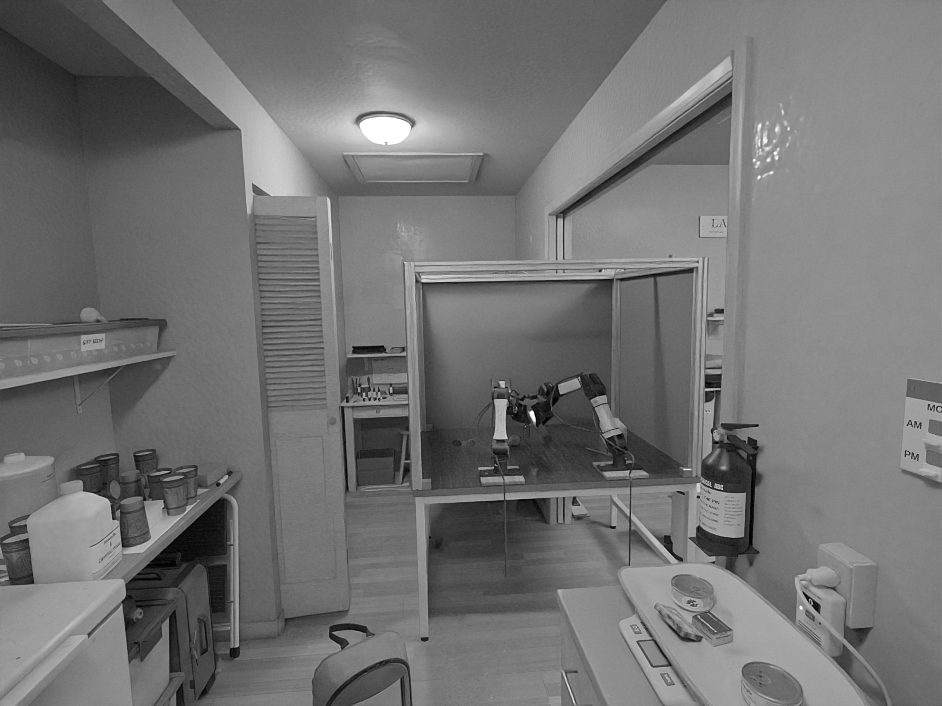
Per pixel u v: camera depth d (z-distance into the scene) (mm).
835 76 883
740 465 1100
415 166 3176
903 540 781
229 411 2053
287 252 2117
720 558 1267
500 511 3342
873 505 833
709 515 1133
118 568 1310
